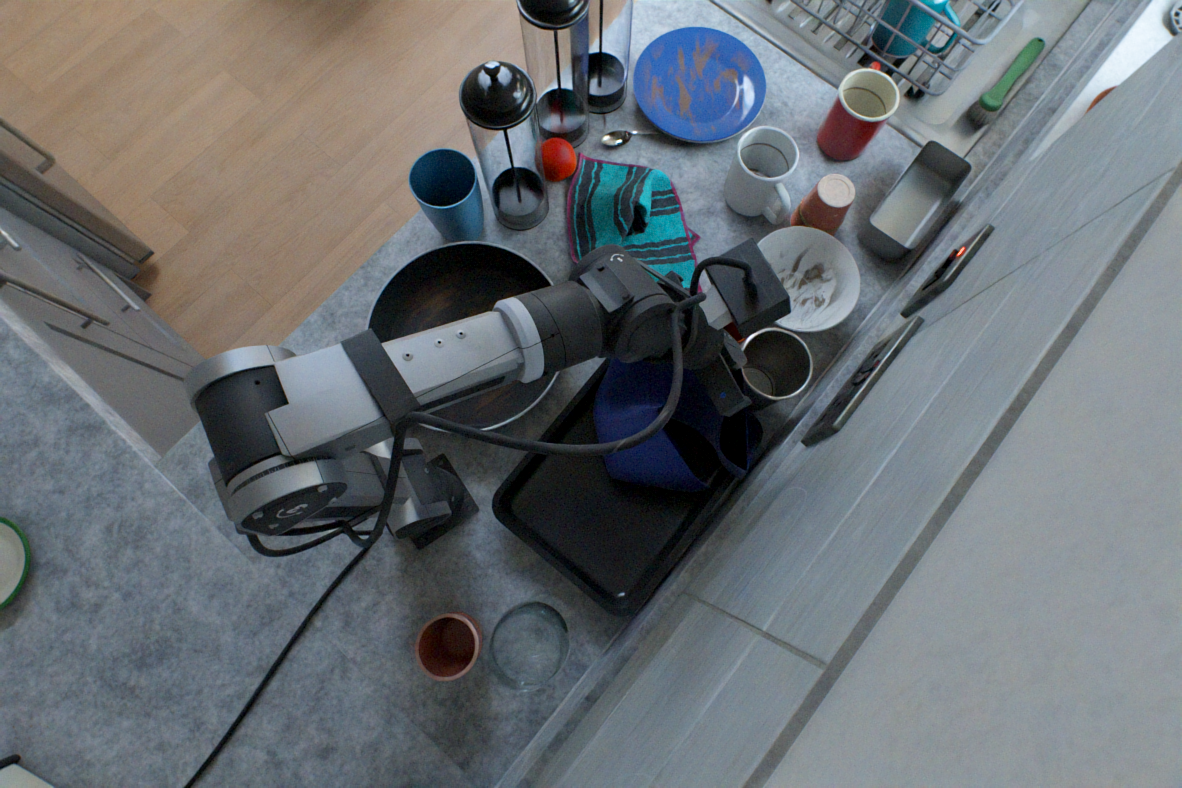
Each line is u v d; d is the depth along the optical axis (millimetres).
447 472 704
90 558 714
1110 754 125
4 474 735
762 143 793
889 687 209
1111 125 473
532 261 816
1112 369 232
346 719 680
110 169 1848
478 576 719
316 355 330
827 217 773
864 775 187
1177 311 222
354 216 1828
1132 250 290
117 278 1588
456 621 700
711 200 843
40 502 728
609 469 732
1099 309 278
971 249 569
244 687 685
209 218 1817
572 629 707
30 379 763
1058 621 164
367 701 684
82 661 688
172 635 696
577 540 729
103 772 662
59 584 707
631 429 725
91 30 1965
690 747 304
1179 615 134
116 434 749
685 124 855
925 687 192
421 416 325
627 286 404
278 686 686
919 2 778
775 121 875
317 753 671
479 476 746
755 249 476
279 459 314
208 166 1858
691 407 722
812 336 799
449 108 1924
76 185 1686
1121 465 187
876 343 687
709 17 916
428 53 1971
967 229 709
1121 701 132
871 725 202
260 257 1791
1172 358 204
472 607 710
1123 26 799
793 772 222
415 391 342
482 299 796
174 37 1965
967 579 215
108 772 662
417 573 718
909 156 866
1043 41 899
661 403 768
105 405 788
